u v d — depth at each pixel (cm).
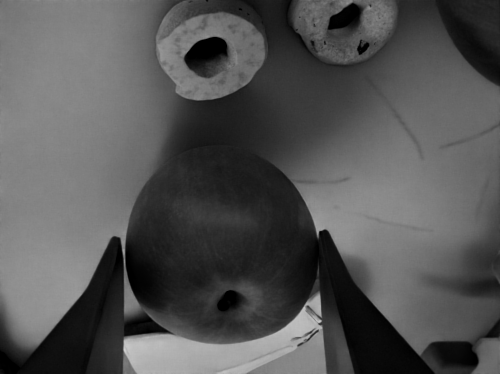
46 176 27.8
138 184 29.0
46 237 29.9
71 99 25.8
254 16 23.9
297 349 38.8
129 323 34.6
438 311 39.2
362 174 31.1
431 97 29.1
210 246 23.8
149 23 24.4
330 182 31.1
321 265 25.6
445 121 30.1
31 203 28.5
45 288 31.9
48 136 26.6
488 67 21.4
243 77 25.1
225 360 36.5
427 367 20.4
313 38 24.7
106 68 25.3
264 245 24.0
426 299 38.2
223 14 23.3
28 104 25.5
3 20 23.2
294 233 24.7
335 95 28.1
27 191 28.1
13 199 28.2
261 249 24.0
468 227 35.0
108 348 23.5
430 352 34.8
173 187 24.7
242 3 23.8
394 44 27.0
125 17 24.1
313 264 25.7
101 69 25.2
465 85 29.0
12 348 34.3
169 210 24.2
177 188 24.6
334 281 23.7
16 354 34.6
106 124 26.8
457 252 36.1
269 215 24.2
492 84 29.2
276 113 28.1
